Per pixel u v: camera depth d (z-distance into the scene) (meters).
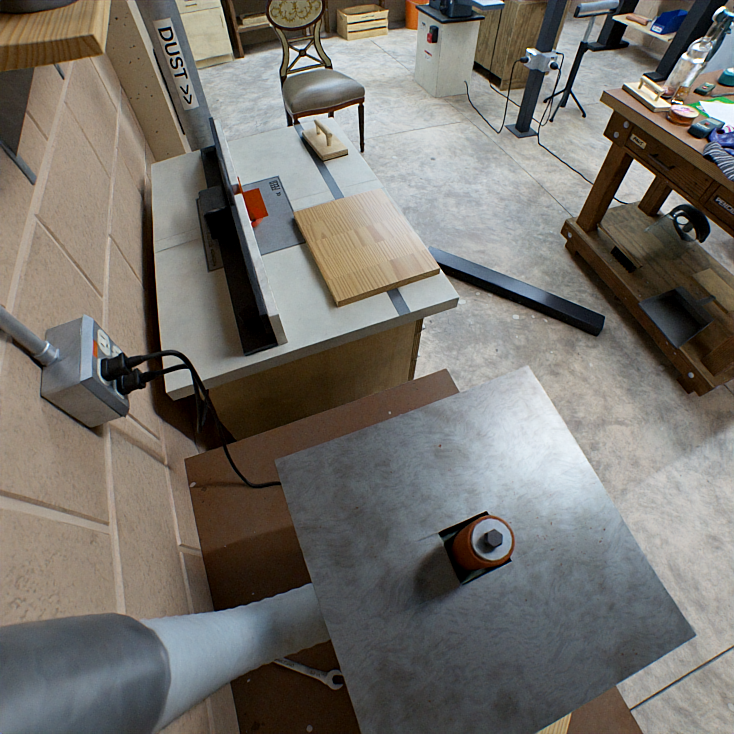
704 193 1.281
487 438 0.516
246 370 0.745
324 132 1.066
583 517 0.456
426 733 0.347
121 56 1.144
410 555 0.442
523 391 0.551
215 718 0.514
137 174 1.128
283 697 0.591
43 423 0.396
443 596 0.416
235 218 0.809
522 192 2.429
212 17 3.385
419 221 2.274
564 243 2.175
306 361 0.871
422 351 1.804
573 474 0.485
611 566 0.423
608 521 0.451
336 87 2.238
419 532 0.456
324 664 0.618
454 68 2.983
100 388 0.440
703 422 1.574
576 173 2.561
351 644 0.392
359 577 0.430
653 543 1.326
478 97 3.183
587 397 1.660
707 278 1.768
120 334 0.694
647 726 1.056
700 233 1.753
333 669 0.613
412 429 0.526
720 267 1.835
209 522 0.751
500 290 1.935
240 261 0.862
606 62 3.728
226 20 3.811
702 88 1.446
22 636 0.176
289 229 0.931
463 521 0.466
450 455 0.506
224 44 3.608
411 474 0.494
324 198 0.992
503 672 0.372
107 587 0.403
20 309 0.412
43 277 0.479
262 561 0.713
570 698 0.358
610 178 1.691
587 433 1.573
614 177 1.678
